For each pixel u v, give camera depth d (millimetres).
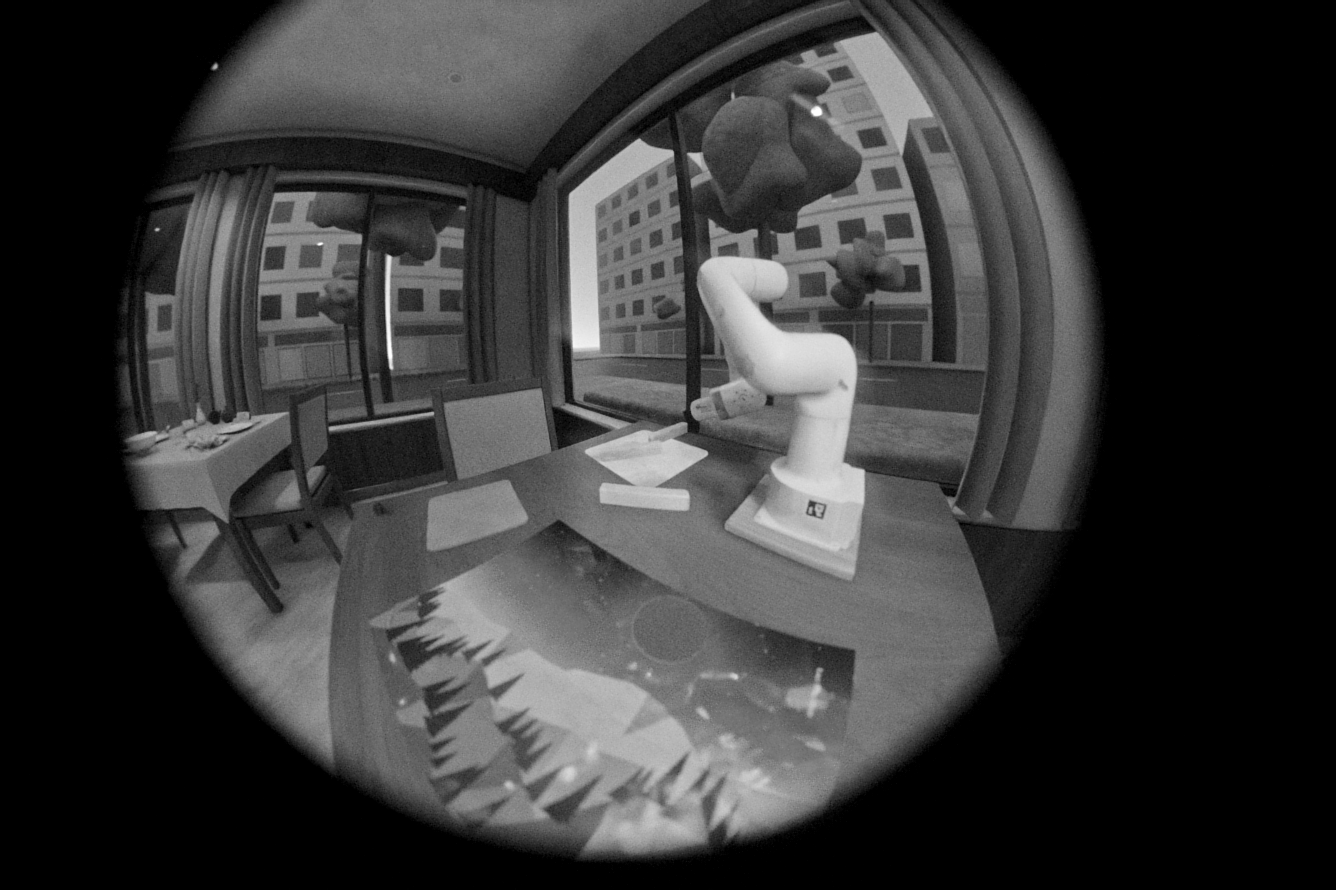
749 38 471
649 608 200
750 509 329
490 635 158
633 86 869
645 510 377
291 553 543
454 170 1431
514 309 2000
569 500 411
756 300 391
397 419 1419
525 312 2070
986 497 178
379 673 78
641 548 293
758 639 142
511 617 184
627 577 245
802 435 274
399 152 1126
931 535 159
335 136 811
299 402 592
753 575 222
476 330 1713
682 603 202
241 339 624
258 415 706
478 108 1147
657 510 375
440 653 124
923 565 128
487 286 1748
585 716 90
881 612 110
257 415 698
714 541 292
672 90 844
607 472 510
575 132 1219
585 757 55
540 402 933
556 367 1688
